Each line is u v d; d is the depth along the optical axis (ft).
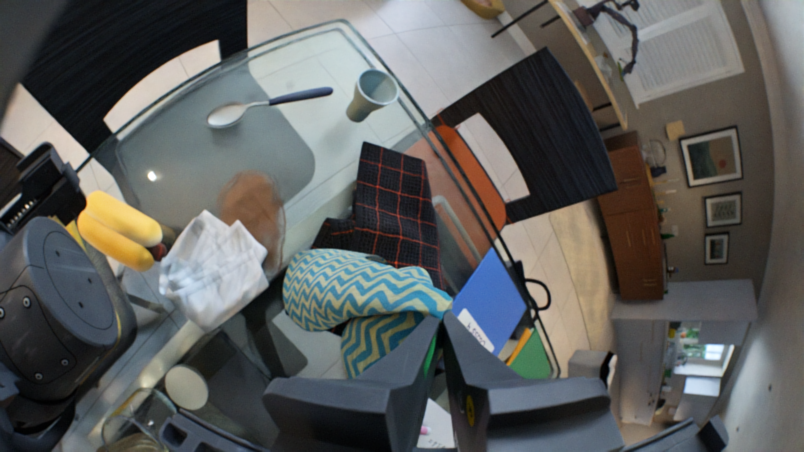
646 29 3.392
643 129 5.576
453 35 5.300
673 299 6.666
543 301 5.914
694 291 5.897
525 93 2.043
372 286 0.519
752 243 3.256
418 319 0.426
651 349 7.723
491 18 6.476
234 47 1.463
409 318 0.439
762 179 2.336
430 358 0.292
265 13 3.159
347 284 0.587
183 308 0.737
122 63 0.767
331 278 0.670
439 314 0.355
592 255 7.737
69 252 0.167
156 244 0.716
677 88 3.740
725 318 3.981
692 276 6.166
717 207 4.236
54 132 1.364
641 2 2.915
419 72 4.609
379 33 4.253
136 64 0.877
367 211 1.155
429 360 0.287
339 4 3.867
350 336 0.537
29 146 1.072
